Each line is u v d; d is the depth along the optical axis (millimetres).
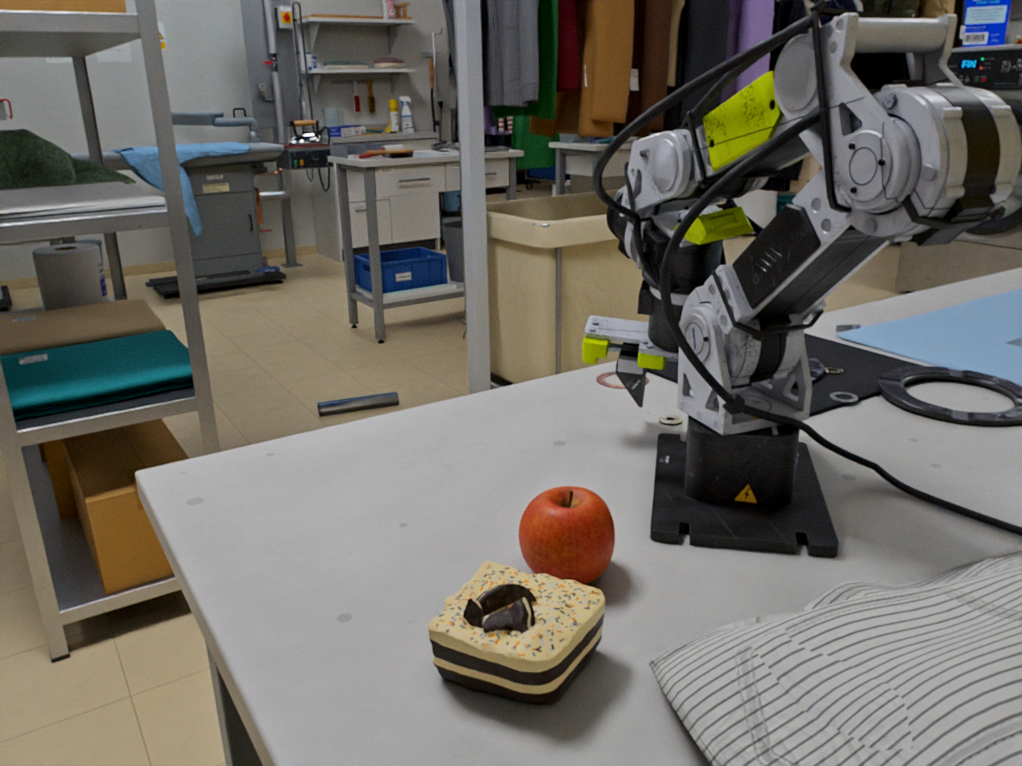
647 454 737
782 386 642
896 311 1173
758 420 611
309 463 734
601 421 811
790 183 3373
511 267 2915
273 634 503
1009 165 430
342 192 4245
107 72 5515
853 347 1006
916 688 325
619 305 2978
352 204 6112
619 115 2777
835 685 355
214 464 736
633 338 730
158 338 2183
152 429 2242
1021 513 624
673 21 2850
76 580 1988
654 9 2745
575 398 873
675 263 660
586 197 3381
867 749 321
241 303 5079
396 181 4010
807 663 375
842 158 457
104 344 2145
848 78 448
